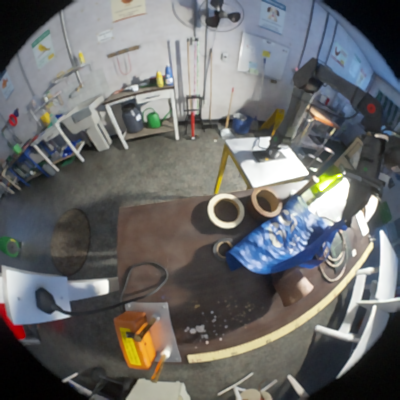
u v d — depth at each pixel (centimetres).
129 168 156.0
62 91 81.3
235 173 152.5
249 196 38.7
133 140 187.4
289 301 17.2
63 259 89.4
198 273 27.9
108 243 107.5
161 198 134.4
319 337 42.3
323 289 21.7
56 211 120.1
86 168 159.5
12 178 113.3
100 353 39.1
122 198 133.7
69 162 167.3
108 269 94.4
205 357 15.2
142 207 36.4
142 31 60.3
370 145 9.1
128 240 31.3
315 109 95.7
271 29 57.4
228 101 177.3
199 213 35.8
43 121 89.2
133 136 161.2
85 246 102.0
